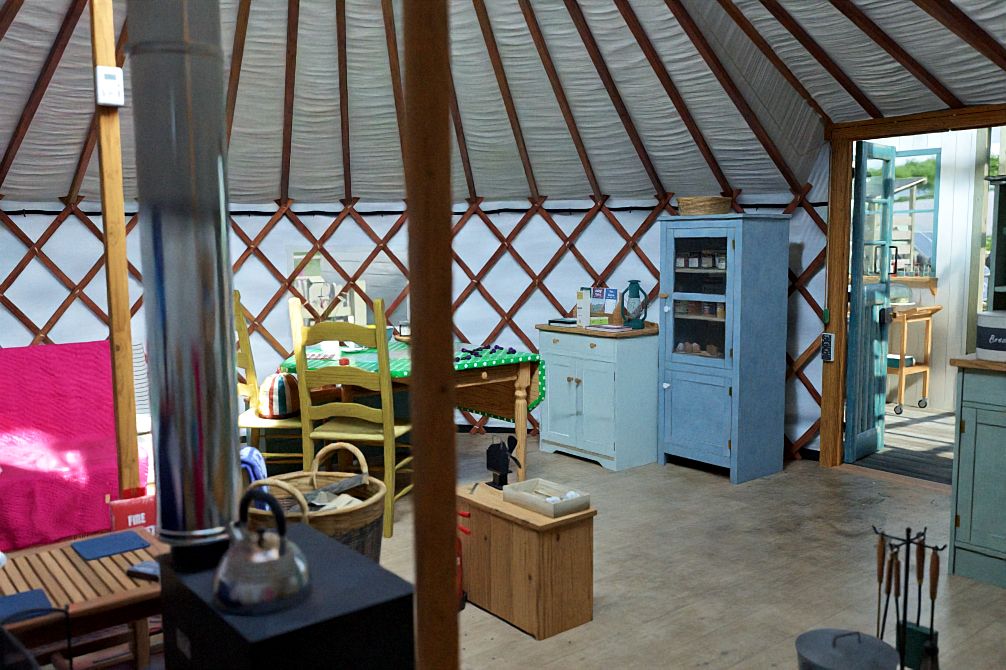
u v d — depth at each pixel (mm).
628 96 4487
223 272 1942
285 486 2608
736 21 3991
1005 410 3203
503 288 5839
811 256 5034
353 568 1980
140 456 3874
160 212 1865
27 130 4350
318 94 4583
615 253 5634
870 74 4267
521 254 5799
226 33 4047
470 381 4171
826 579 3370
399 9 4026
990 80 4073
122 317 2706
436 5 1271
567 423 5260
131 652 2824
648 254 5558
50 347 4213
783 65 4327
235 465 2004
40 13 3611
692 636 2901
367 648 1815
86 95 4226
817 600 3177
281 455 4226
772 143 4589
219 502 1966
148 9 1818
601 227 5655
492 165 5324
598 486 4663
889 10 3689
